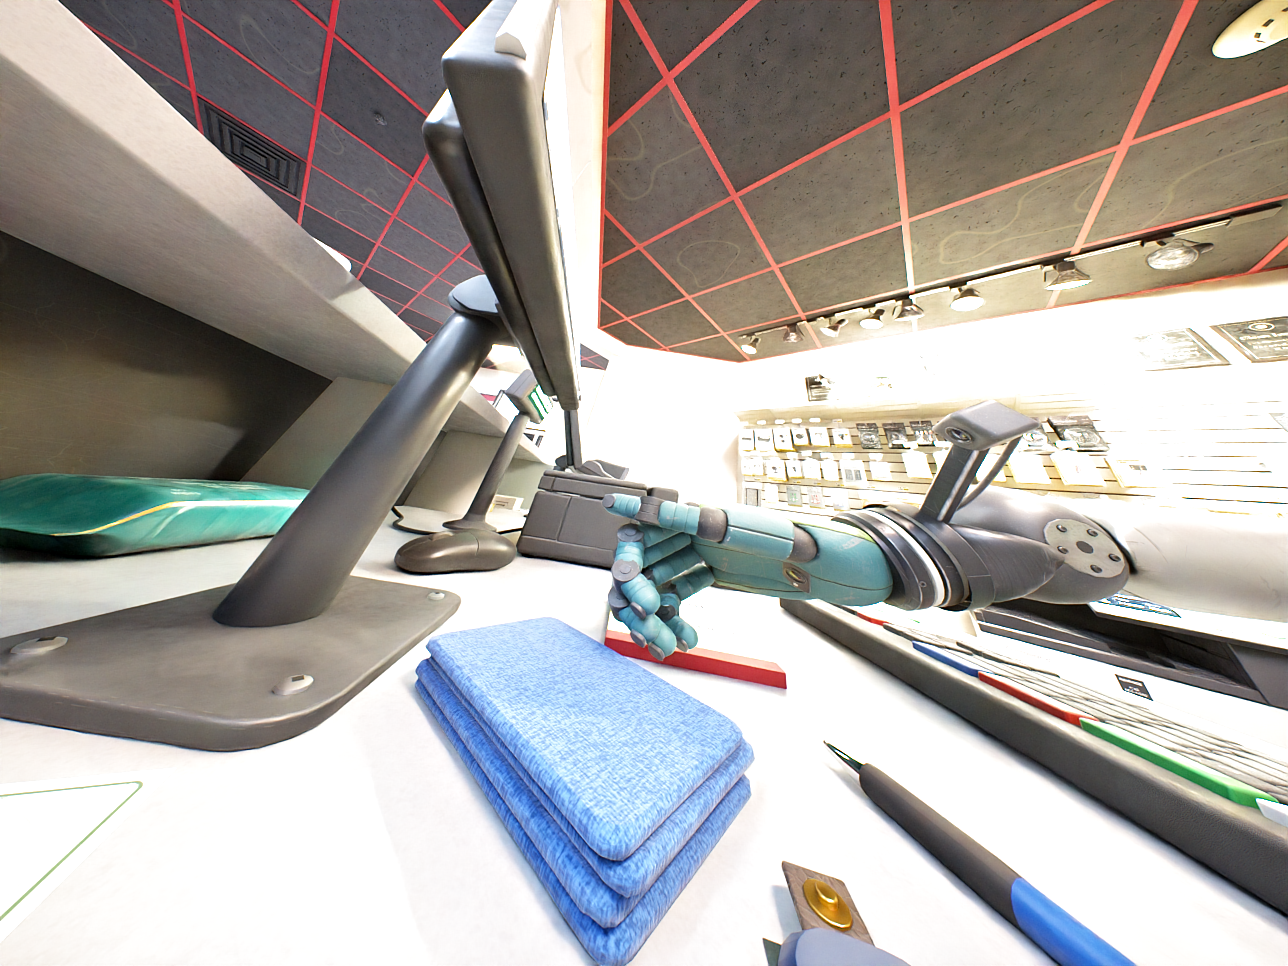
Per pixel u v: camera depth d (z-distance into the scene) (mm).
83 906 53
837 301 2108
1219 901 86
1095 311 1766
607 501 185
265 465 382
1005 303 1909
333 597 155
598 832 64
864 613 270
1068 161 1205
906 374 2160
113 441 275
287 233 205
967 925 71
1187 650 955
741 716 134
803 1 937
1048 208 1372
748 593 370
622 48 1092
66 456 252
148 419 294
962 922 71
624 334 2939
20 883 55
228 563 213
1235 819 92
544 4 146
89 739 81
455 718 99
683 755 87
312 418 420
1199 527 155
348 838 69
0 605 130
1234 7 838
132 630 117
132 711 85
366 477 169
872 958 54
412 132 2100
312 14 1610
